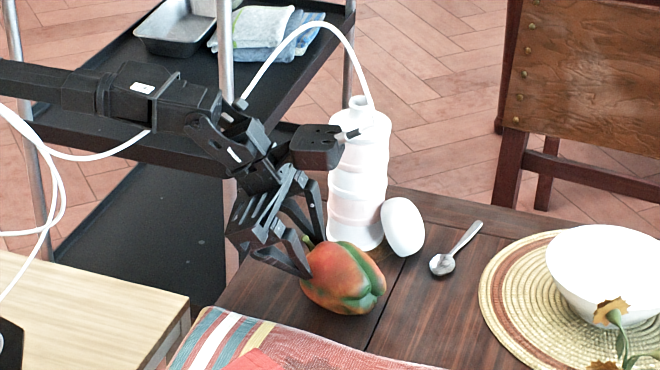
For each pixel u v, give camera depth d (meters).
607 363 0.811
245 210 1.045
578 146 2.933
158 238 2.248
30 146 1.961
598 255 1.167
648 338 1.097
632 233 1.158
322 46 2.284
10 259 1.472
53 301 1.396
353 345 1.082
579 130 1.631
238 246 1.028
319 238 1.132
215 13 2.394
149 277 2.131
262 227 1.026
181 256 2.195
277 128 2.669
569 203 2.682
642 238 1.153
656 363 1.065
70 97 1.017
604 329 1.108
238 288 1.158
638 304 1.120
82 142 1.904
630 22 1.541
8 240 2.480
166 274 2.141
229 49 1.707
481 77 3.287
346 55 2.471
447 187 2.732
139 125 1.028
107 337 1.337
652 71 1.557
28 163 1.982
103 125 1.960
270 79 2.141
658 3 2.307
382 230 1.240
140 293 1.415
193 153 1.882
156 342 1.333
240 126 1.038
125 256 2.190
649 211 2.660
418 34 3.554
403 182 2.747
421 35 3.547
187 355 1.057
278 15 2.253
